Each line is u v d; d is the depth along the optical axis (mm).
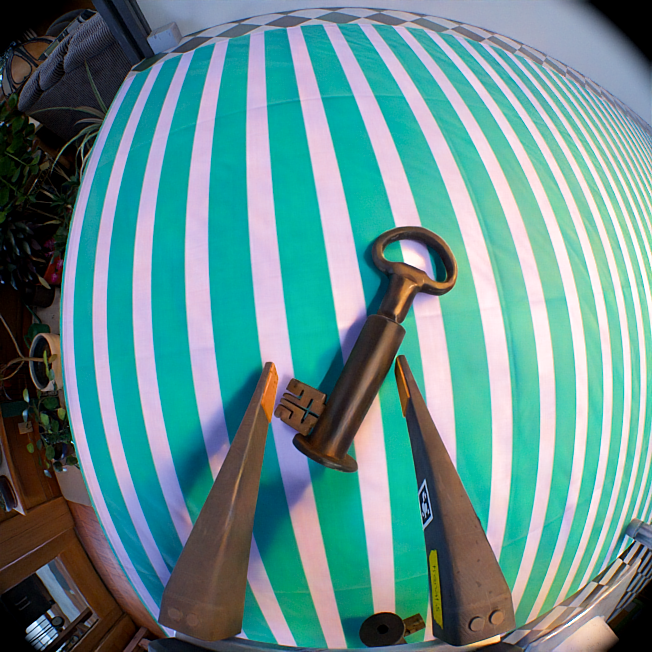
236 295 157
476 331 153
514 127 166
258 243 159
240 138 167
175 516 146
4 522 456
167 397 153
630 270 153
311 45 178
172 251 160
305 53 177
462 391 150
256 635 134
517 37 180
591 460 141
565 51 156
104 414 153
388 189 161
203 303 157
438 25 186
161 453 150
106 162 171
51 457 738
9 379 820
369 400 128
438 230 158
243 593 62
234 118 169
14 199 531
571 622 106
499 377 150
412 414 105
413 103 168
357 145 164
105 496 147
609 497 135
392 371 152
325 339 154
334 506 146
